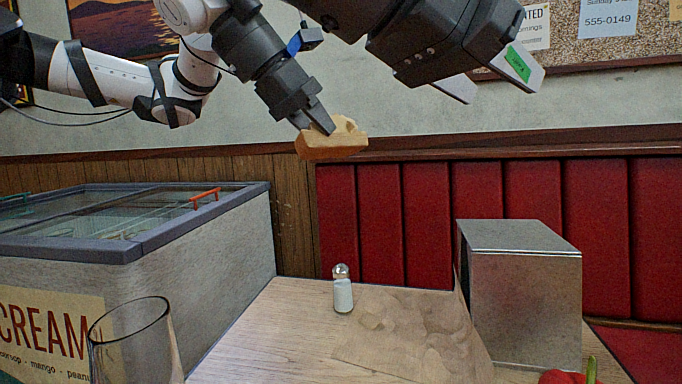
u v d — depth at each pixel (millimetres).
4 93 479
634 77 880
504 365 401
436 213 972
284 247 1266
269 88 425
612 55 876
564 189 880
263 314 545
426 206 979
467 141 1020
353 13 191
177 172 1370
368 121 1105
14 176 1674
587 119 923
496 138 995
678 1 822
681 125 863
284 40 1154
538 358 390
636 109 888
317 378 403
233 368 430
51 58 468
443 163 959
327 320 517
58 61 473
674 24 831
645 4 842
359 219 1050
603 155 822
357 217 1061
